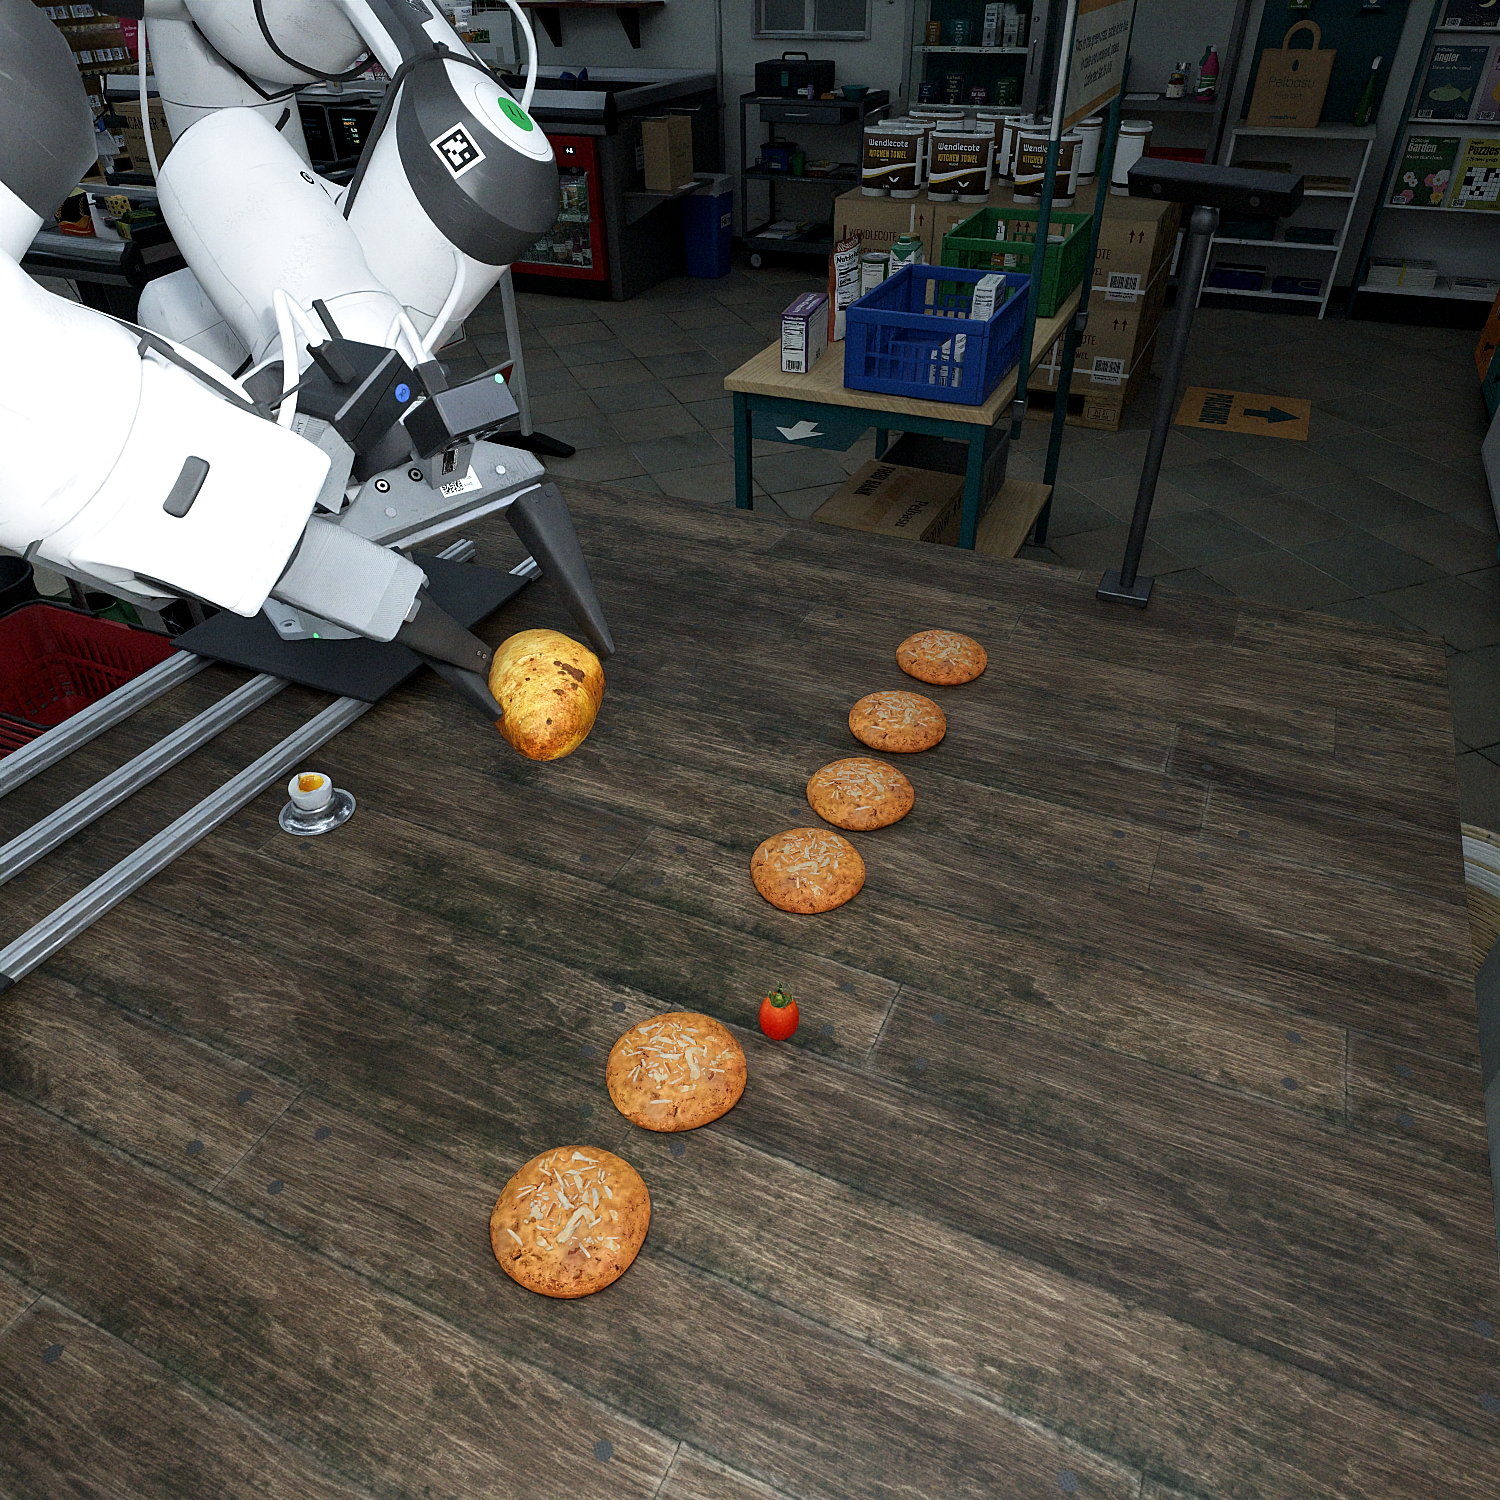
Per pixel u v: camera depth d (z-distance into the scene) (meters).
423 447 0.555
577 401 4.584
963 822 1.002
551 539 0.633
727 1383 0.617
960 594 1.347
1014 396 2.460
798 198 6.419
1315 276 5.566
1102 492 3.761
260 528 0.362
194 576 0.361
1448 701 1.145
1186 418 4.312
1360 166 5.077
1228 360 4.881
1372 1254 0.671
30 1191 0.720
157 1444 0.597
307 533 0.441
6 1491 0.580
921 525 2.616
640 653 1.248
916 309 2.542
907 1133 0.744
